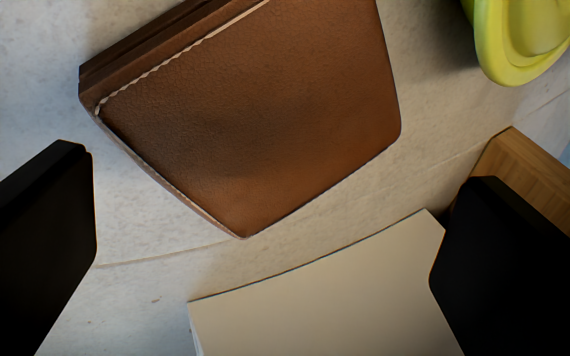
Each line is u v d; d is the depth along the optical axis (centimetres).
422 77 16.5
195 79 9.6
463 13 15.8
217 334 16.4
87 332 17.1
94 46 10.1
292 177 12.9
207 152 10.8
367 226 22.0
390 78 12.8
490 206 5.1
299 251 19.9
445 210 28.0
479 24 11.5
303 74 10.9
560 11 13.0
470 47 17.3
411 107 17.2
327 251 21.6
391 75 12.9
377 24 11.4
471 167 25.6
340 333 16.2
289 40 10.1
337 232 20.6
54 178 5.3
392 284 19.0
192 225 15.0
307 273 20.4
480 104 20.8
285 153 12.2
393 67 15.3
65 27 9.6
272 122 11.3
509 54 13.5
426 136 19.3
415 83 16.5
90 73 9.5
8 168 10.6
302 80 11.0
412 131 18.4
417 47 15.4
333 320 17.1
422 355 14.0
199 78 9.6
